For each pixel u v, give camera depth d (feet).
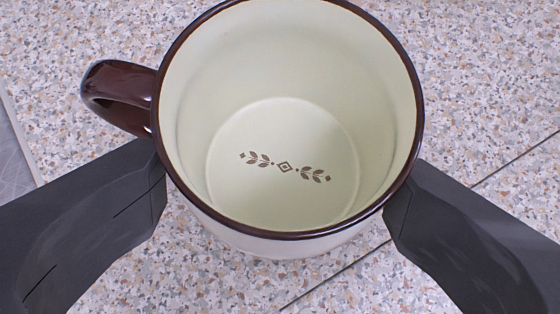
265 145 0.638
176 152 0.388
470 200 0.331
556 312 0.218
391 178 0.361
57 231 0.258
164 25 0.731
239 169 0.625
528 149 0.661
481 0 0.753
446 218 0.329
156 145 0.349
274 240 0.332
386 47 0.396
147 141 0.385
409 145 0.362
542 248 0.274
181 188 0.337
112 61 0.435
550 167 0.652
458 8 0.747
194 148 0.556
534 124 0.675
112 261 0.333
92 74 0.434
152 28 0.729
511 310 0.260
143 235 0.360
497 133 0.669
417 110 0.363
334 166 0.628
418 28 0.732
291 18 0.437
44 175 0.642
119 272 0.597
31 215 0.257
